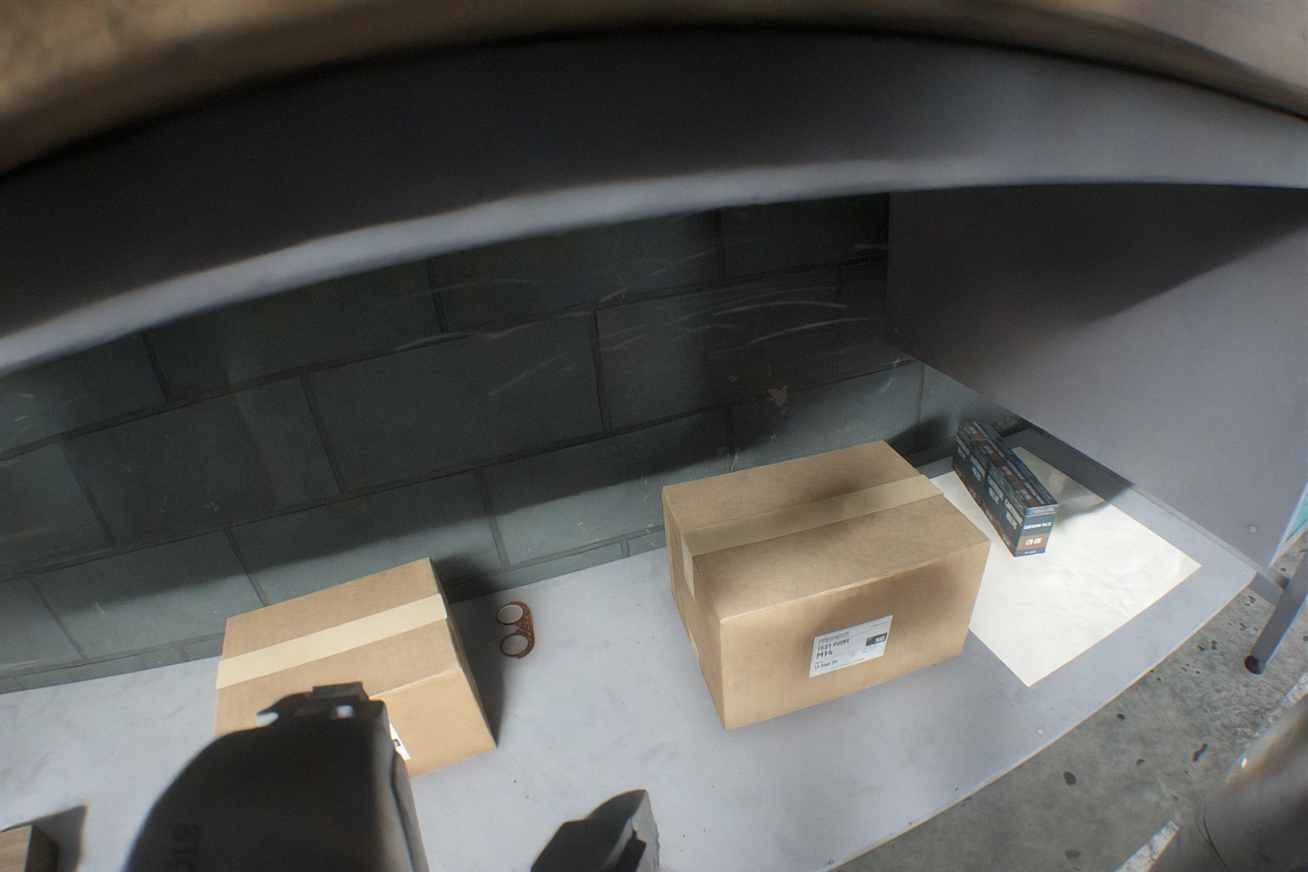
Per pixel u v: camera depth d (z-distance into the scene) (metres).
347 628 0.686
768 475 0.837
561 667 0.819
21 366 0.082
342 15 0.054
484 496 0.922
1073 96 0.130
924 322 0.822
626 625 0.882
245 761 0.068
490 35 0.086
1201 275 0.422
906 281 0.837
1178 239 0.436
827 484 0.804
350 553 0.886
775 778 0.639
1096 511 0.969
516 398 0.874
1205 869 0.194
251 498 0.798
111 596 0.770
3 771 0.583
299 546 0.853
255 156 0.085
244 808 0.056
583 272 0.830
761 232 0.888
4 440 0.621
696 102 0.105
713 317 0.922
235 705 0.575
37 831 0.475
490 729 0.710
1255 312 0.379
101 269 0.082
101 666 0.806
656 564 0.997
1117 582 0.813
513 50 0.092
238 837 0.051
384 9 0.056
